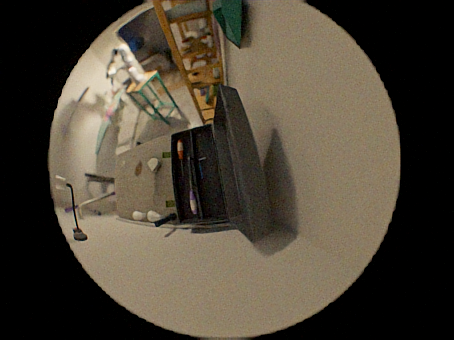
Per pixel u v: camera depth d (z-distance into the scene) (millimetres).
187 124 1604
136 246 189
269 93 232
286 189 255
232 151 389
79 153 409
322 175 122
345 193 72
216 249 225
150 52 1426
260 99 300
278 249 163
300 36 50
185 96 1789
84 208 355
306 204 167
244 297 59
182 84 1919
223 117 404
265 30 101
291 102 162
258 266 128
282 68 140
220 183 406
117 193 502
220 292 75
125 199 488
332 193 98
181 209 390
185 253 205
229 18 100
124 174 532
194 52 463
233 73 522
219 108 353
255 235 158
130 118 1533
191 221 354
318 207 129
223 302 52
